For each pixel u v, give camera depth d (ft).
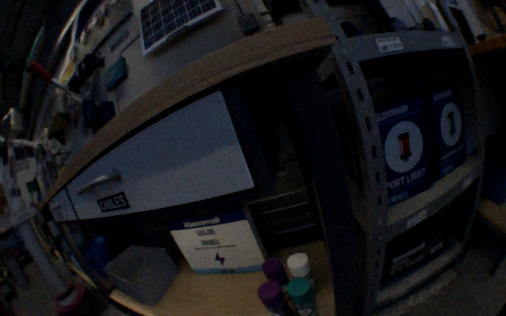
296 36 0.418
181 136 0.565
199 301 1.710
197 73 0.489
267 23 2.574
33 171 5.990
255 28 1.646
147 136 0.594
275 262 1.466
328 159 0.567
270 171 0.584
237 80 0.539
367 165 0.831
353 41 0.722
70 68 2.493
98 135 0.628
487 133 1.181
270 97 1.136
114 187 0.695
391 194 1.003
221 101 0.519
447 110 0.755
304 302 0.993
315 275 1.694
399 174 0.959
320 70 1.131
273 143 1.019
